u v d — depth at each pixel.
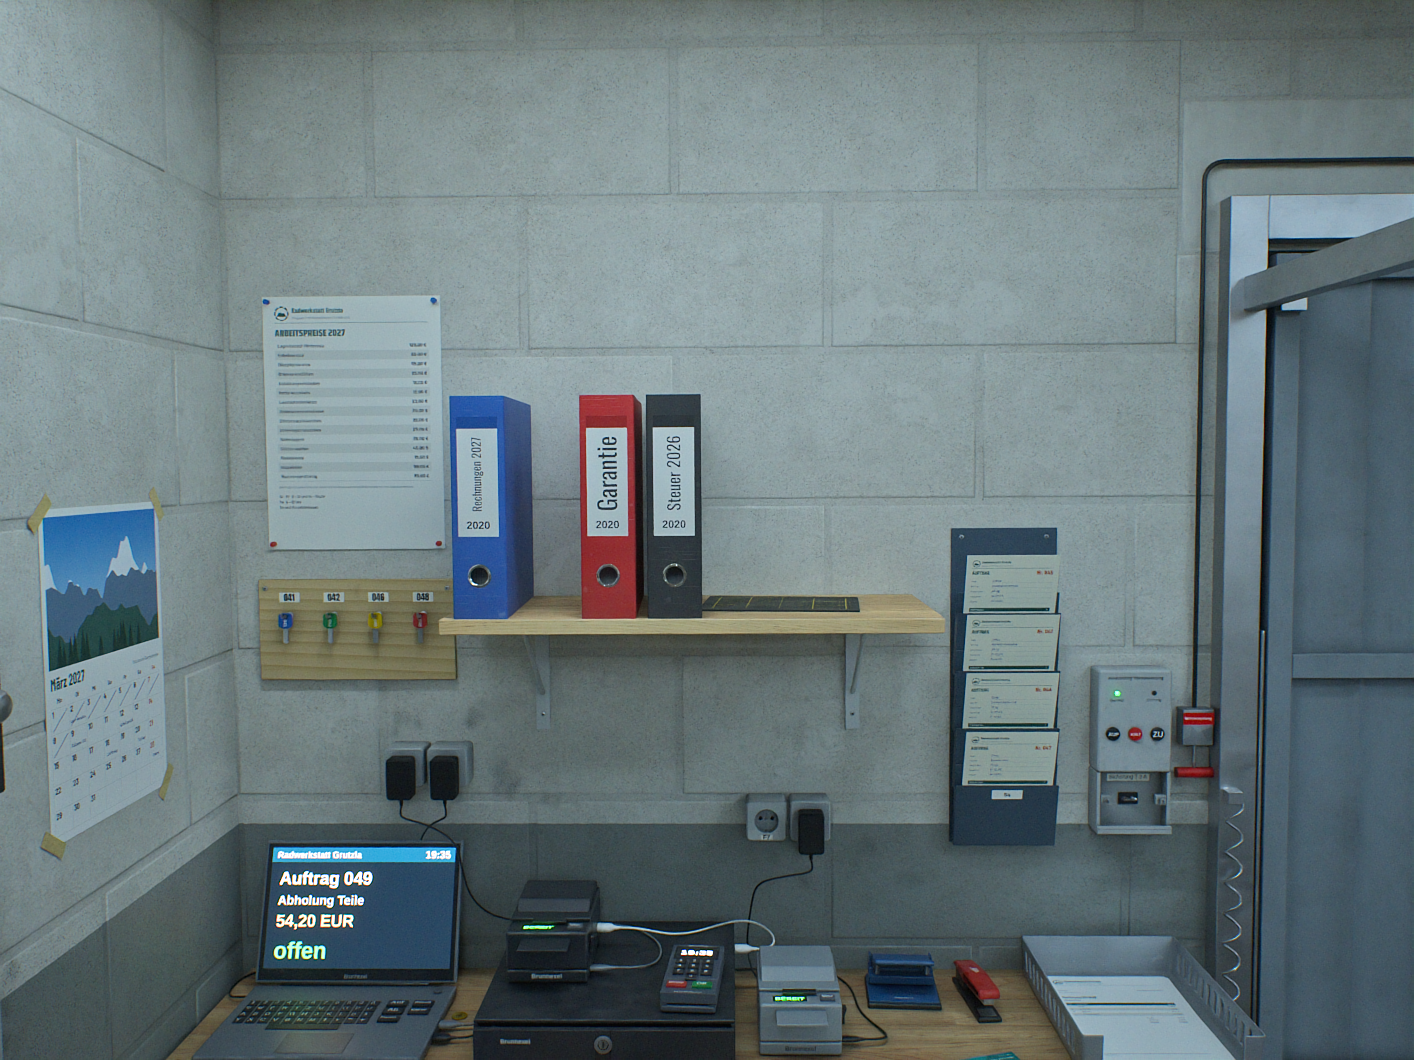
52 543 1.461
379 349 1.955
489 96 1.929
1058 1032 1.760
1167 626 1.959
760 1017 1.706
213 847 1.914
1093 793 1.948
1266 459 1.915
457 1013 1.844
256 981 1.913
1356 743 1.933
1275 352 1.884
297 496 1.974
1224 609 1.910
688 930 1.920
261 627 1.977
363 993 1.882
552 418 1.960
